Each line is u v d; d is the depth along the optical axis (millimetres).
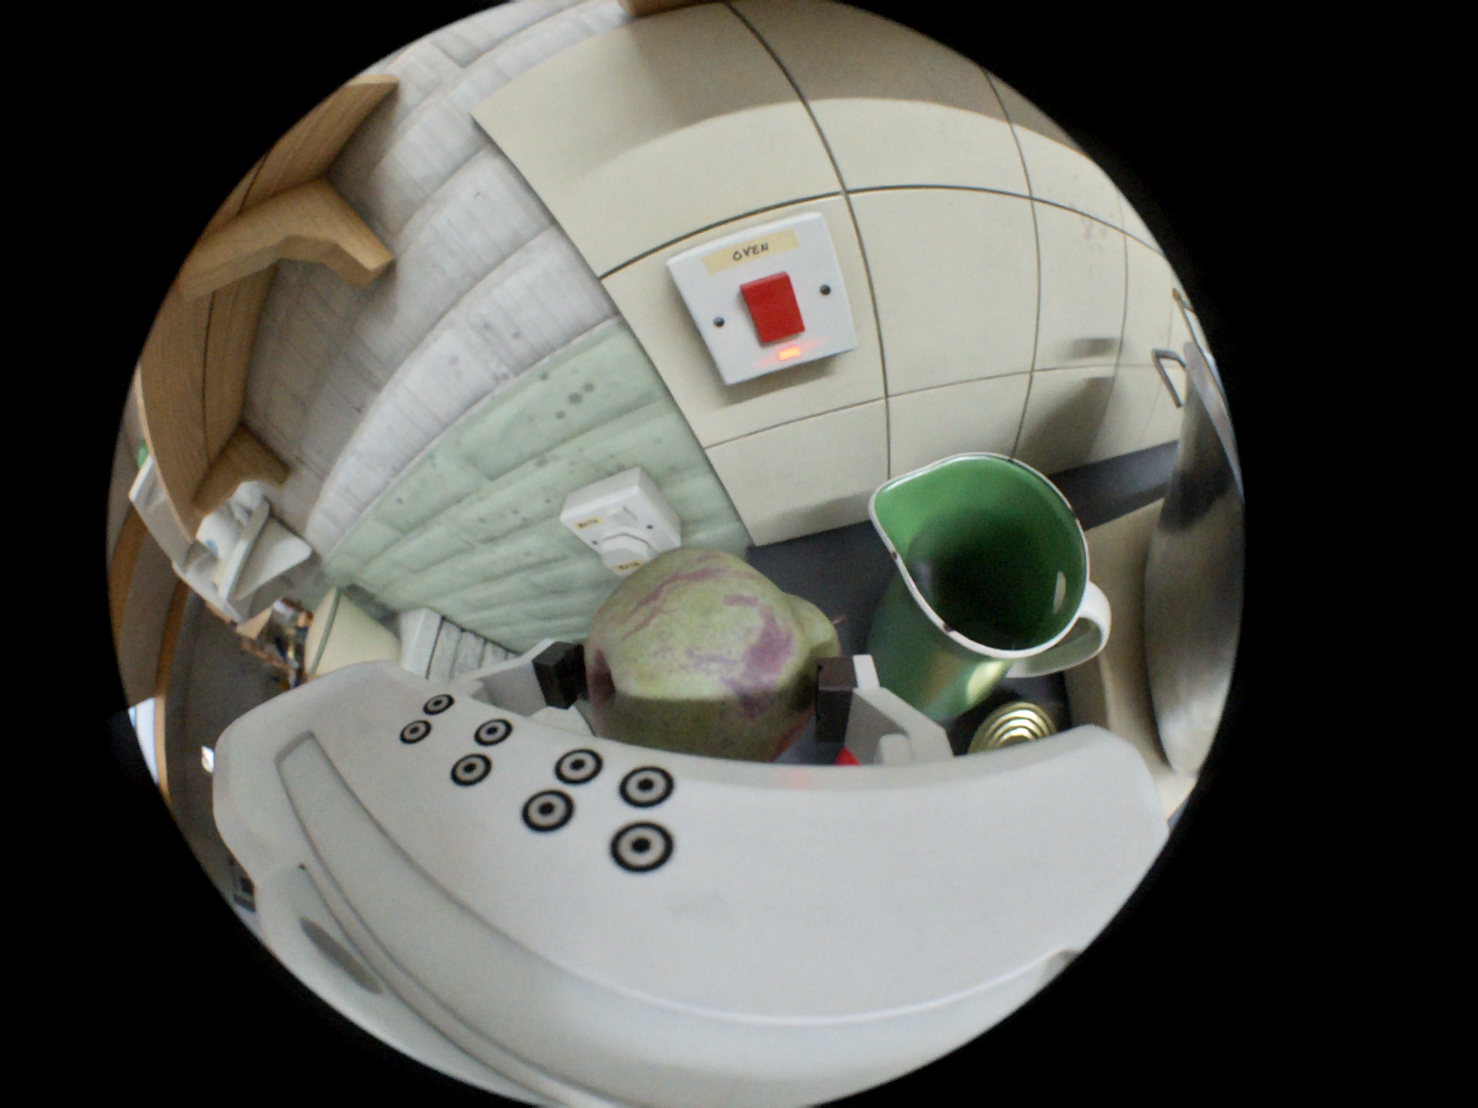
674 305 178
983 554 184
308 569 546
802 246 122
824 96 53
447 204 109
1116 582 114
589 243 143
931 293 142
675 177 110
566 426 270
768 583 101
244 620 438
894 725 54
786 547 373
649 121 80
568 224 131
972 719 200
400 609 681
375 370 200
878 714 60
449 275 151
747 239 123
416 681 74
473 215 120
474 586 535
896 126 55
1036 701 171
